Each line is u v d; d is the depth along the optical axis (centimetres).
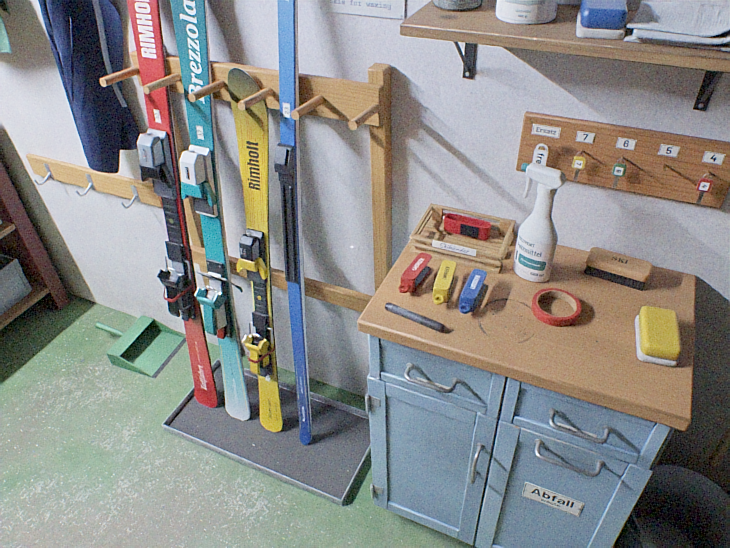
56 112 182.0
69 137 187.0
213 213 152.9
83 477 184.6
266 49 134.8
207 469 185.6
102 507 176.5
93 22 146.9
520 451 122.4
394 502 160.8
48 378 217.4
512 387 110.1
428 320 112.3
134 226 202.2
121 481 183.1
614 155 113.5
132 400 208.2
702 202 111.8
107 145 163.7
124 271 223.9
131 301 236.2
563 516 130.4
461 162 131.2
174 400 207.6
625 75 105.5
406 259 130.3
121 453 191.1
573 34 89.1
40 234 234.4
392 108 130.2
